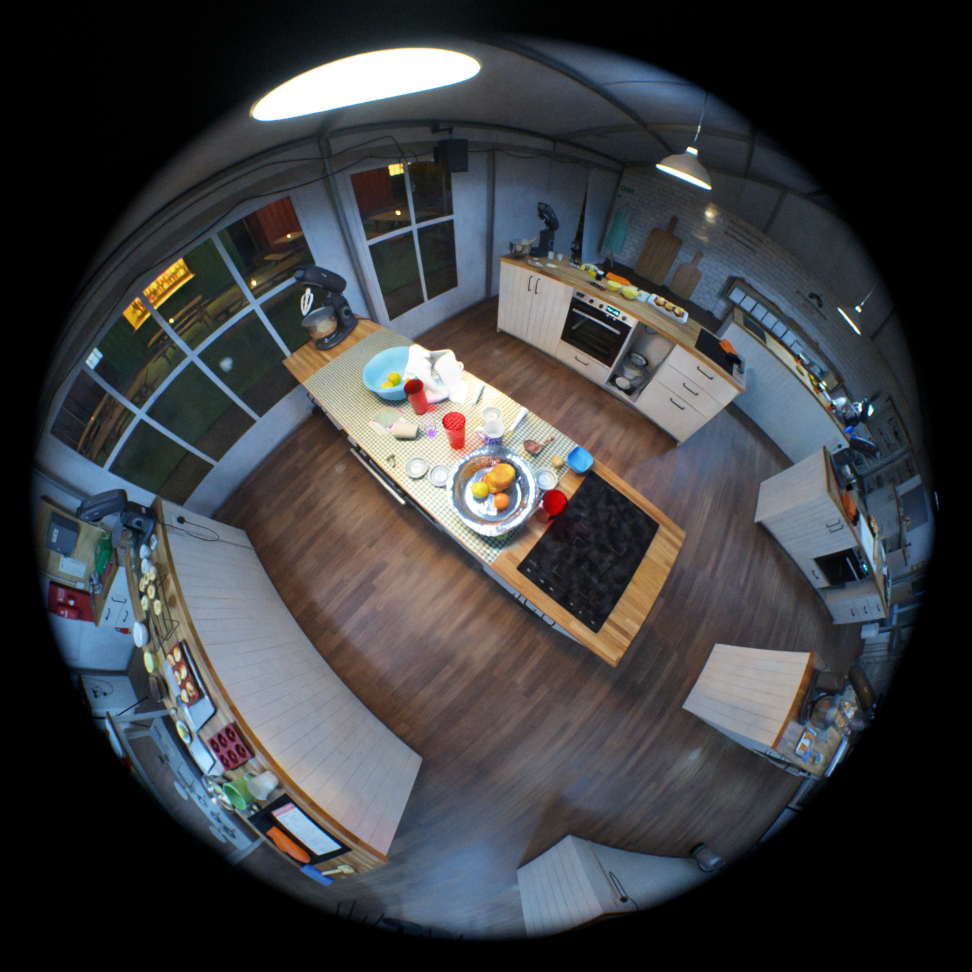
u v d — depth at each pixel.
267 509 1.847
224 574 1.173
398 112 0.588
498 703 1.345
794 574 1.555
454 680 1.407
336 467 2.009
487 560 0.848
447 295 2.575
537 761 1.159
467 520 0.829
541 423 1.072
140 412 0.824
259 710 0.679
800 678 0.559
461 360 2.510
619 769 1.077
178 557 0.871
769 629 1.379
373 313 2.012
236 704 0.601
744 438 2.220
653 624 1.520
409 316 2.414
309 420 2.220
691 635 1.460
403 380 1.133
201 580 0.948
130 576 0.690
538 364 2.499
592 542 0.867
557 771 1.115
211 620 0.832
